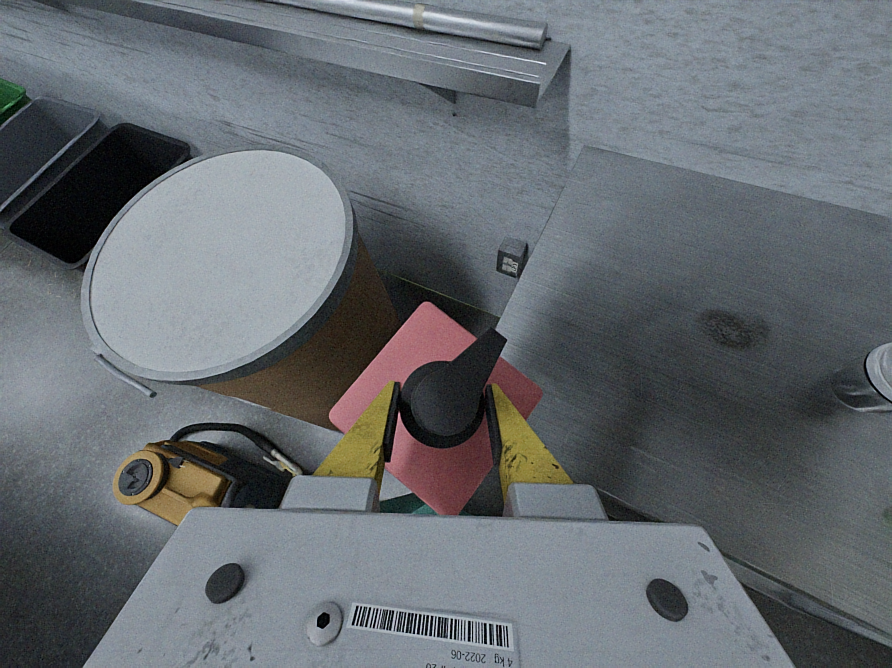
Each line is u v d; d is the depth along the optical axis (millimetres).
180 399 1555
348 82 815
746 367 488
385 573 64
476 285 1381
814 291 518
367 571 64
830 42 427
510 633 56
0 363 1737
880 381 400
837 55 433
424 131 835
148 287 690
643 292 547
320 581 63
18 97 1265
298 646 55
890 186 519
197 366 602
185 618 58
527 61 543
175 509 1046
